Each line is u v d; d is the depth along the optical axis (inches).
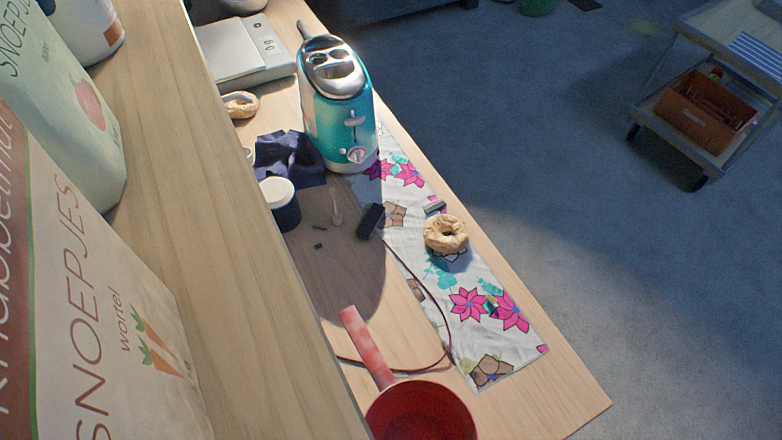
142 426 6.09
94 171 11.93
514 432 26.10
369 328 29.94
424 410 26.59
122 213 13.34
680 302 69.36
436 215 34.16
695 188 81.19
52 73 10.90
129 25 19.94
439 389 24.71
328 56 34.02
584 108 97.38
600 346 65.05
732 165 74.42
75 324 5.41
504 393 27.50
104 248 7.65
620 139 91.74
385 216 35.47
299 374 10.59
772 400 59.26
